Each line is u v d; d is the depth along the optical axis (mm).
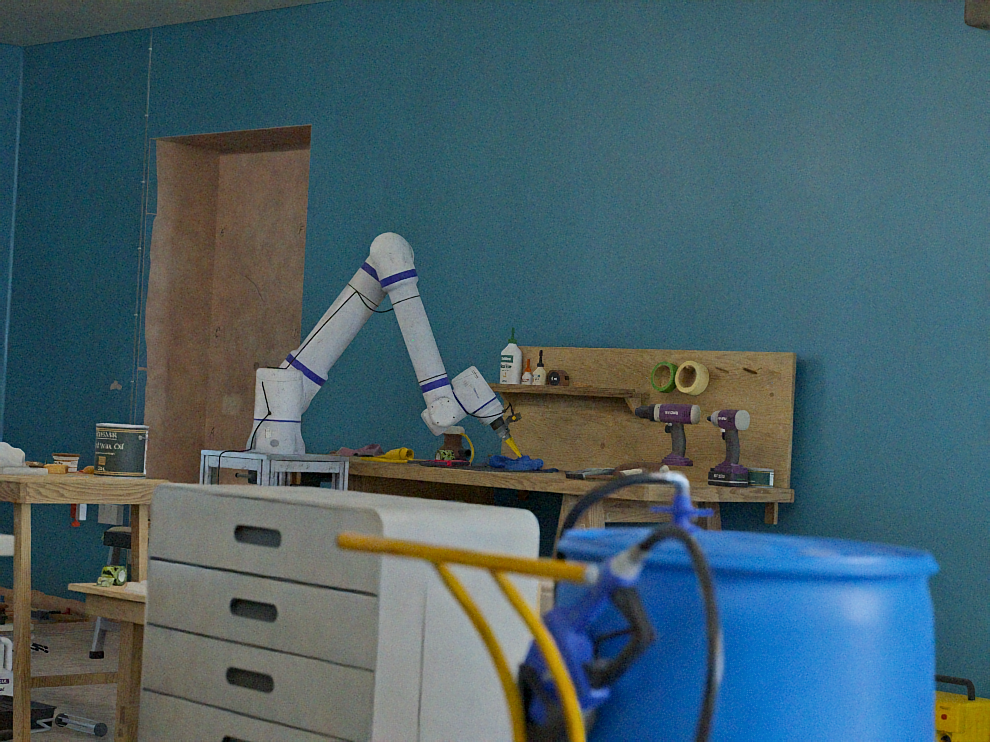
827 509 7087
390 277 7394
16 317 10643
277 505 4263
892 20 6997
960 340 6755
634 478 3070
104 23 9896
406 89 8667
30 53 10665
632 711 2762
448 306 8430
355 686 4038
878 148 7012
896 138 6964
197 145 10068
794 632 2720
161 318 9976
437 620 4074
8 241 10682
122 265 10020
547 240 8062
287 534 4232
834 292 7109
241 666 4331
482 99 8349
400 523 4025
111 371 10042
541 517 8015
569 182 7995
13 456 6680
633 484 3072
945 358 6791
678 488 3111
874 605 2769
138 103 9989
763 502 7277
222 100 9534
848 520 7025
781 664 2716
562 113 8038
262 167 9945
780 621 2720
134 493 6630
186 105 9722
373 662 4001
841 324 7083
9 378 10662
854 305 7049
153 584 4601
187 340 10078
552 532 7971
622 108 7823
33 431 10486
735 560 2727
